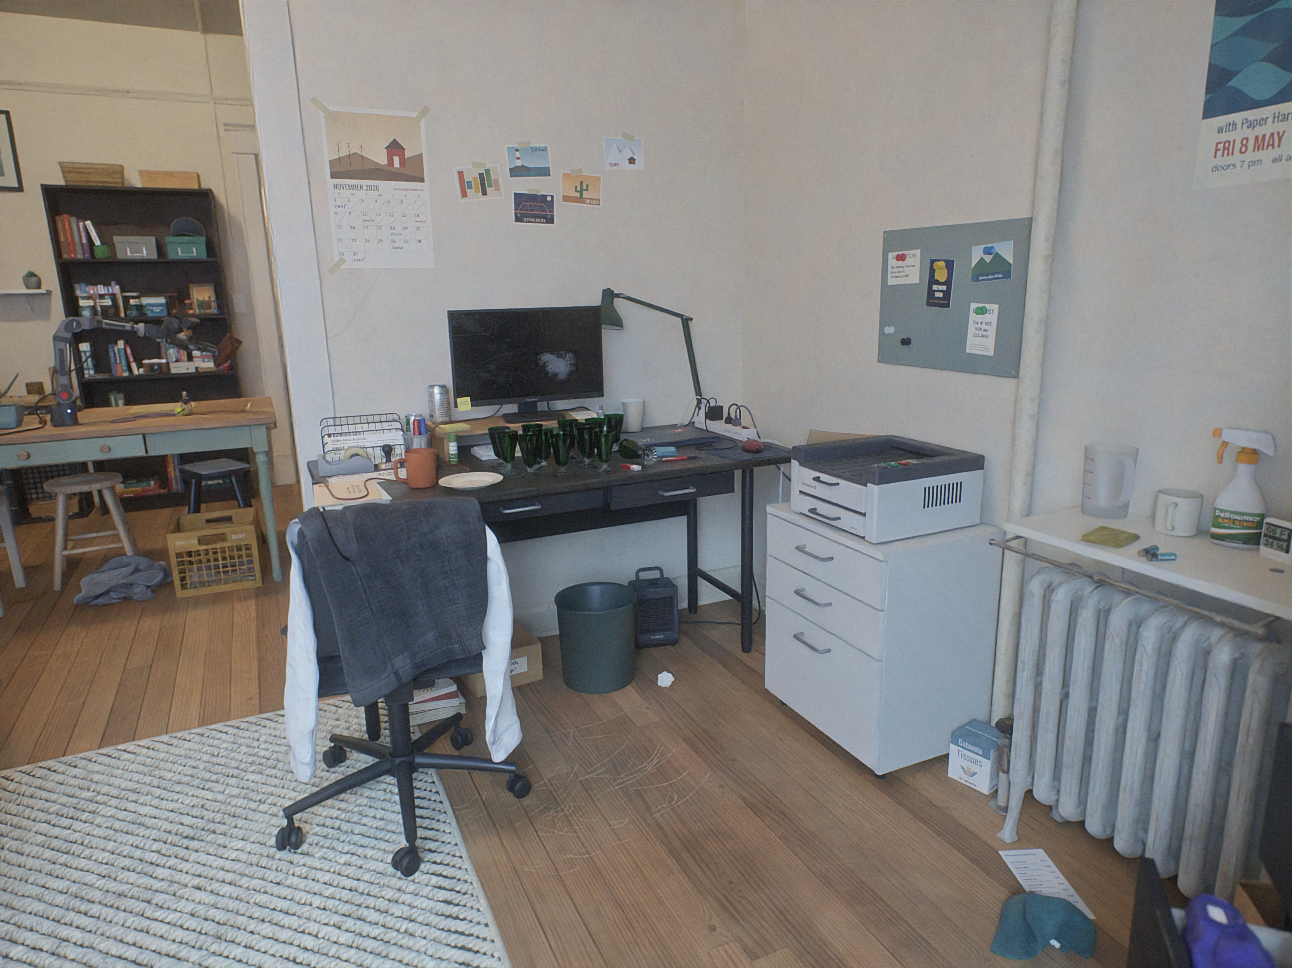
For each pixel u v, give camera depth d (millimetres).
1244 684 1481
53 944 1688
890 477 2013
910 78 2289
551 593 3095
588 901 1762
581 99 2774
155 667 2905
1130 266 1789
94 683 2799
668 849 1916
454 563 1757
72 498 4932
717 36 2931
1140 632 1570
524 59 2673
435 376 2755
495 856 1906
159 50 4829
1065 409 1972
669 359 3106
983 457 2132
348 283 2585
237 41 4977
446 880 1830
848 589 2121
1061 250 1933
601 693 2638
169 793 2168
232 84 5009
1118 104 1773
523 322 2668
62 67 4663
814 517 2260
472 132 2650
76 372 4684
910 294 2366
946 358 2272
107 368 4992
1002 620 2105
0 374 4821
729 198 3077
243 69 5017
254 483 5482
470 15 2580
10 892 1848
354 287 2595
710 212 3056
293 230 2482
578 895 1780
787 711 2512
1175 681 1522
